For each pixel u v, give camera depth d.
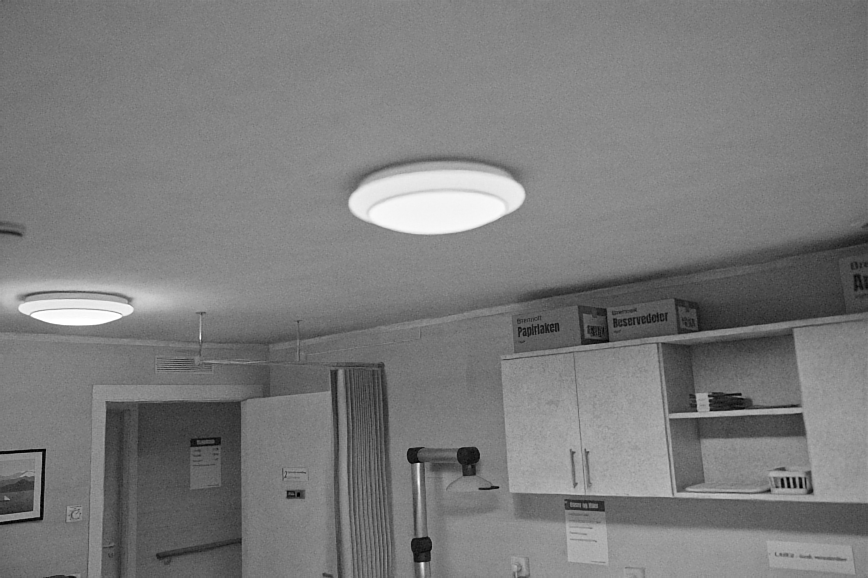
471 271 2.893
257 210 1.935
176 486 6.173
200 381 4.676
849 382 2.504
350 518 3.994
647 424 2.953
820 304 2.879
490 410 3.851
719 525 3.046
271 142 1.480
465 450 3.624
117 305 2.964
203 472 6.375
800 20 1.114
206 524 6.325
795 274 2.949
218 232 2.130
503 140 1.535
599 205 2.058
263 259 2.500
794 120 1.510
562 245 2.527
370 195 1.683
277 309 3.571
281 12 1.018
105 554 5.740
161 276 2.684
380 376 4.328
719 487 2.807
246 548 4.825
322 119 1.381
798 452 2.872
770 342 2.977
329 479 4.306
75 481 4.017
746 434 3.003
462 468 3.647
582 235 2.398
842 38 1.177
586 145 1.589
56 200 1.769
